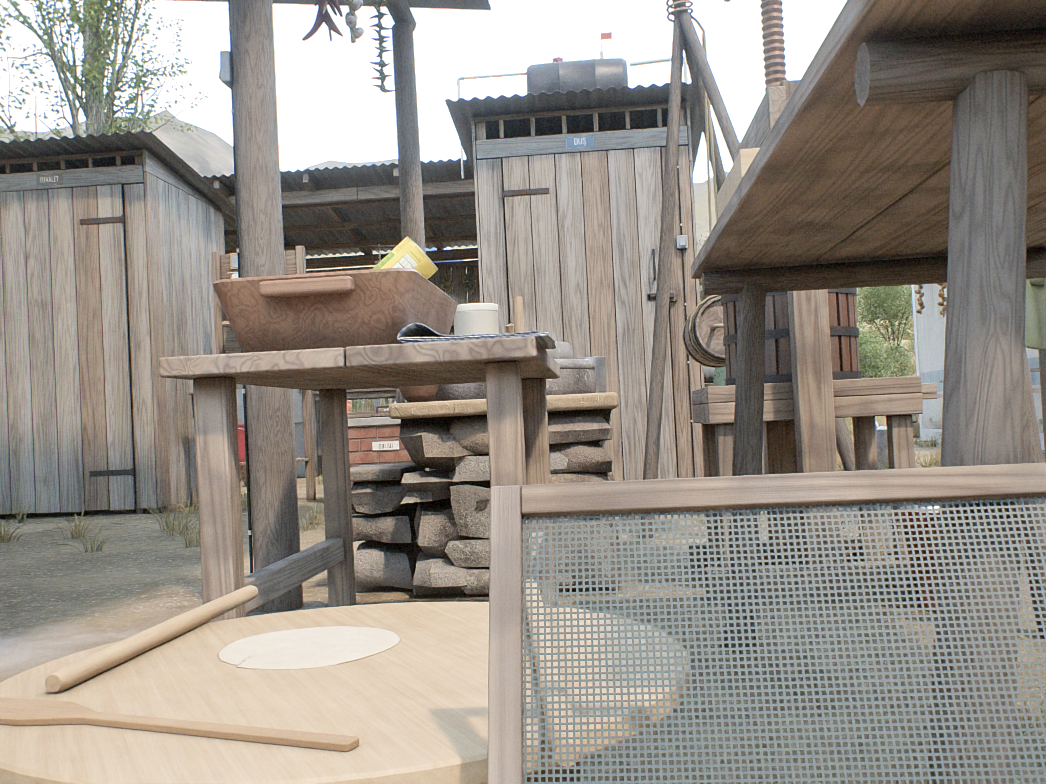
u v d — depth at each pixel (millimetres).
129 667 1060
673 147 3705
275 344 1595
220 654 1094
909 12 715
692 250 5868
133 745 790
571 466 2590
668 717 1509
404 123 4389
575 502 726
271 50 2429
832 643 1924
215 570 1545
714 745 1373
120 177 6143
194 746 779
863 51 750
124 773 725
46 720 857
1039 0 705
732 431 2490
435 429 2655
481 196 5971
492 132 6251
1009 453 721
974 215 728
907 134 1043
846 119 977
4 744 809
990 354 721
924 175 1238
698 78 3783
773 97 2384
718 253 1774
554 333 5899
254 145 2392
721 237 1610
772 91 2385
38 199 6158
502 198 5961
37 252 6152
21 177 6192
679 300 5868
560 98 5834
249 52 2397
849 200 1367
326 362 1487
